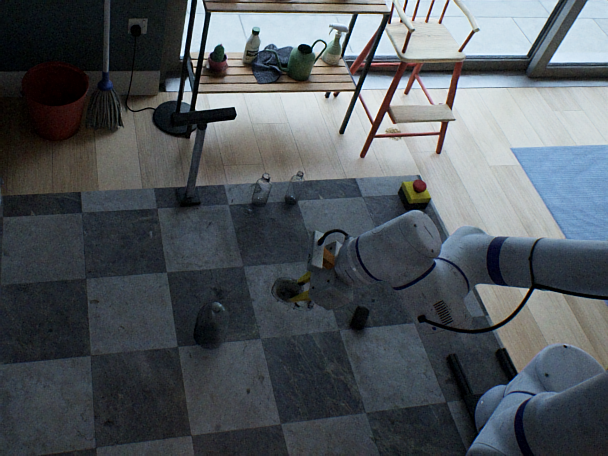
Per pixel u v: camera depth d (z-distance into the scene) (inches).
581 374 57.05
